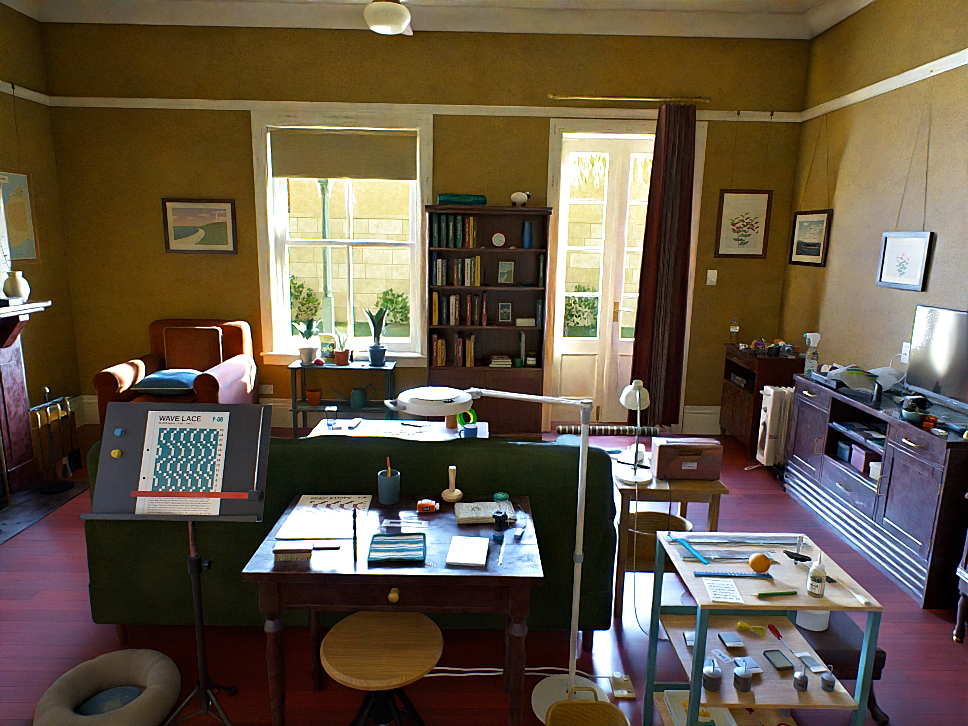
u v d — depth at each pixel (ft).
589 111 15.562
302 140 15.883
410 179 16.065
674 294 16.187
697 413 17.145
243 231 16.170
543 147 15.801
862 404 10.614
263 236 16.161
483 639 8.302
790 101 15.616
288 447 7.476
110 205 16.025
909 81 11.706
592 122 15.629
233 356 16.077
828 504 11.711
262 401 17.037
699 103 15.614
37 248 15.119
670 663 7.904
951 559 9.038
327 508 6.635
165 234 16.098
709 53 15.387
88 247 16.230
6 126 14.144
